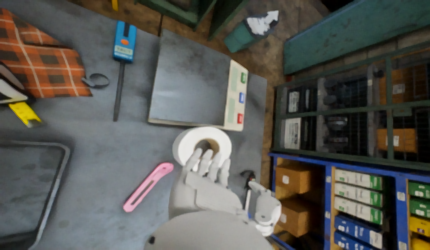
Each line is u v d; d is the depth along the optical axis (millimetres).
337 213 1320
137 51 351
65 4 288
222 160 402
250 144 536
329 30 1656
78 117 291
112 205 314
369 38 1375
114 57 317
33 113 252
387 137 1061
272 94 1978
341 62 1770
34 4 266
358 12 1453
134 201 328
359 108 1210
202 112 363
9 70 235
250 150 535
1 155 237
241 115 464
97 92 308
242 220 89
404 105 1015
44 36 263
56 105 275
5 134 243
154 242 83
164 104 315
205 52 374
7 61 246
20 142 228
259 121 566
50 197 243
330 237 1234
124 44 319
